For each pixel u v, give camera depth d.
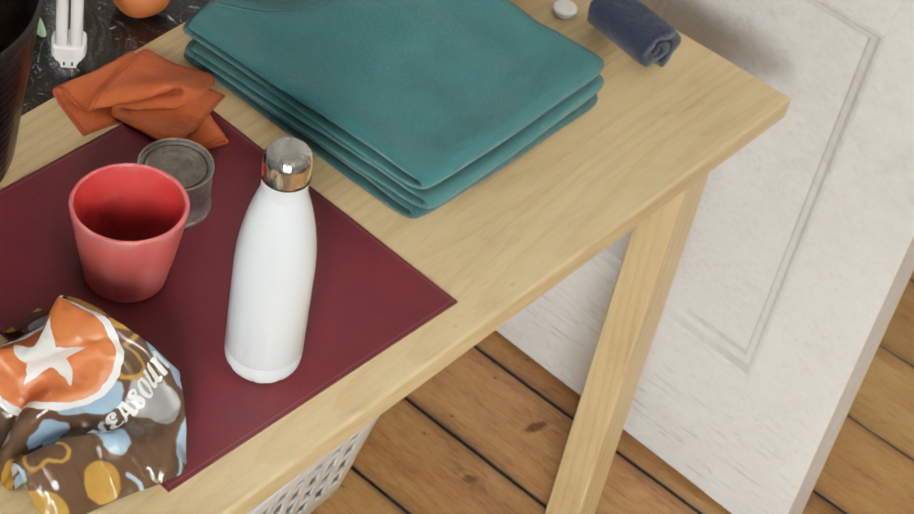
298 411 1.831
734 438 2.639
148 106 2.090
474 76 2.062
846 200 2.310
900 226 2.267
